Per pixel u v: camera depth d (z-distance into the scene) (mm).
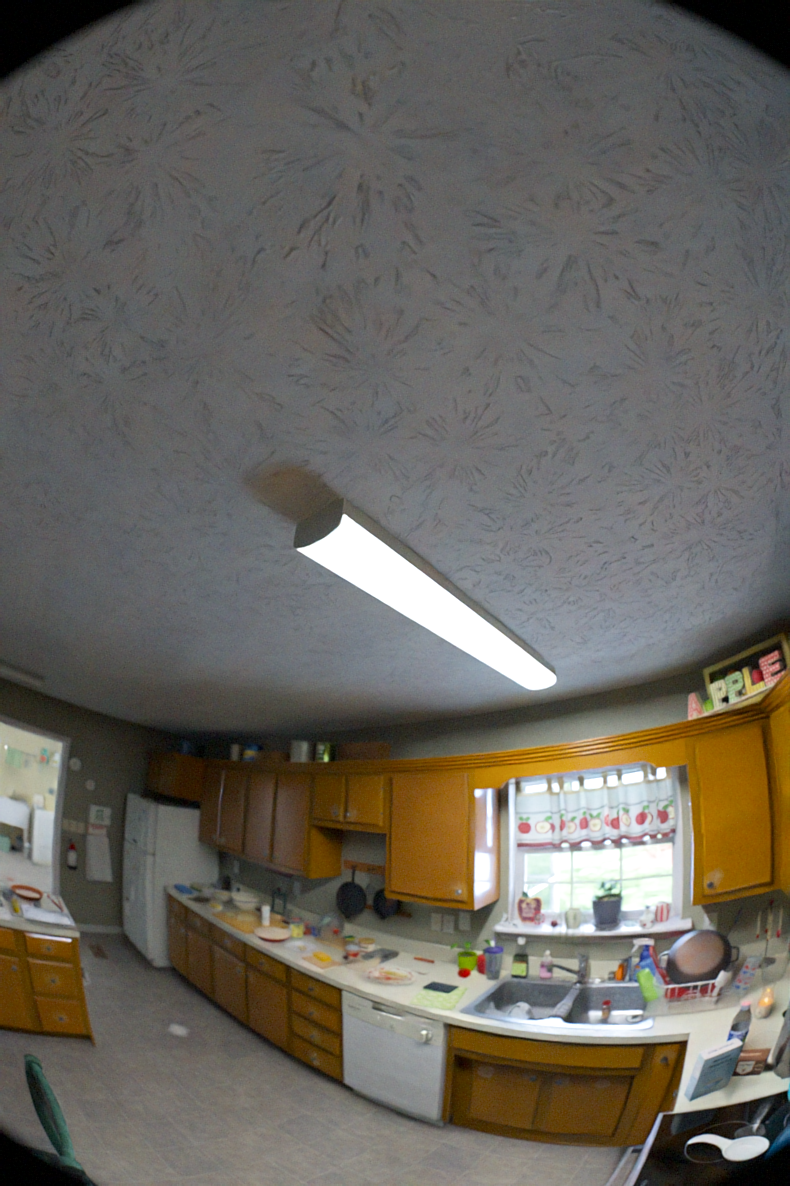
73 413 515
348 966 1671
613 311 395
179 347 450
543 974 1421
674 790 1632
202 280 364
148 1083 730
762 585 980
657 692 1824
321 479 714
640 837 1596
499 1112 771
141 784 3653
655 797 1613
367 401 562
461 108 183
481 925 1821
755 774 1149
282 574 1012
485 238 333
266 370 504
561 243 325
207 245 322
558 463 658
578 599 1099
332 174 261
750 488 639
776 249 223
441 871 1805
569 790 1874
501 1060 924
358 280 390
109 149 155
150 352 447
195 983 2022
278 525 834
